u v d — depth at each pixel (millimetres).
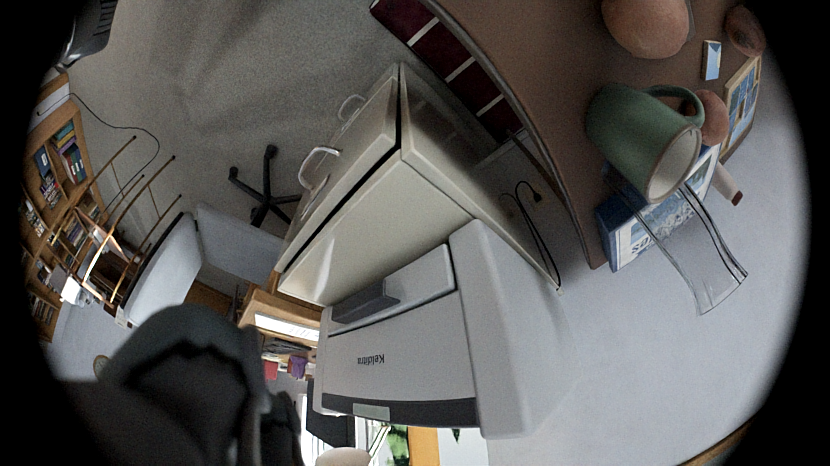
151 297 320
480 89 755
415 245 270
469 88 753
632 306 337
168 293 433
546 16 101
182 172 855
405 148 186
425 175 195
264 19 469
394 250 275
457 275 208
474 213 235
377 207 220
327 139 882
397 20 556
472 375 144
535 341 164
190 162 825
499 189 442
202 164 854
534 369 133
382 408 179
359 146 242
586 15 92
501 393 118
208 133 742
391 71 498
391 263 297
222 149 822
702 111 58
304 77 673
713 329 133
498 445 369
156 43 320
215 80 578
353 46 617
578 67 127
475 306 175
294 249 313
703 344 141
